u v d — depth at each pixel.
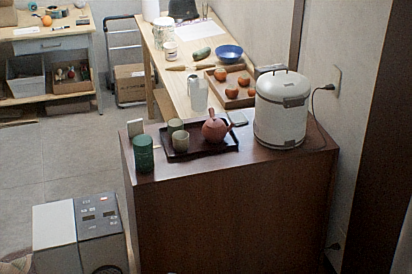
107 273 2.286
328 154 2.185
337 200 2.359
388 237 1.985
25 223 3.266
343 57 2.110
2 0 3.708
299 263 2.506
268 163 2.110
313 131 2.260
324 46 2.249
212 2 3.804
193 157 2.125
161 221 2.142
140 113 4.249
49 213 2.304
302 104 2.030
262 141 2.165
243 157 2.120
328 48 2.218
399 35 1.728
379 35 1.854
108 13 4.311
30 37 3.737
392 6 1.743
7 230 3.223
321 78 2.319
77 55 4.431
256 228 2.308
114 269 2.281
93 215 2.286
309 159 2.172
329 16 2.171
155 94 4.019
